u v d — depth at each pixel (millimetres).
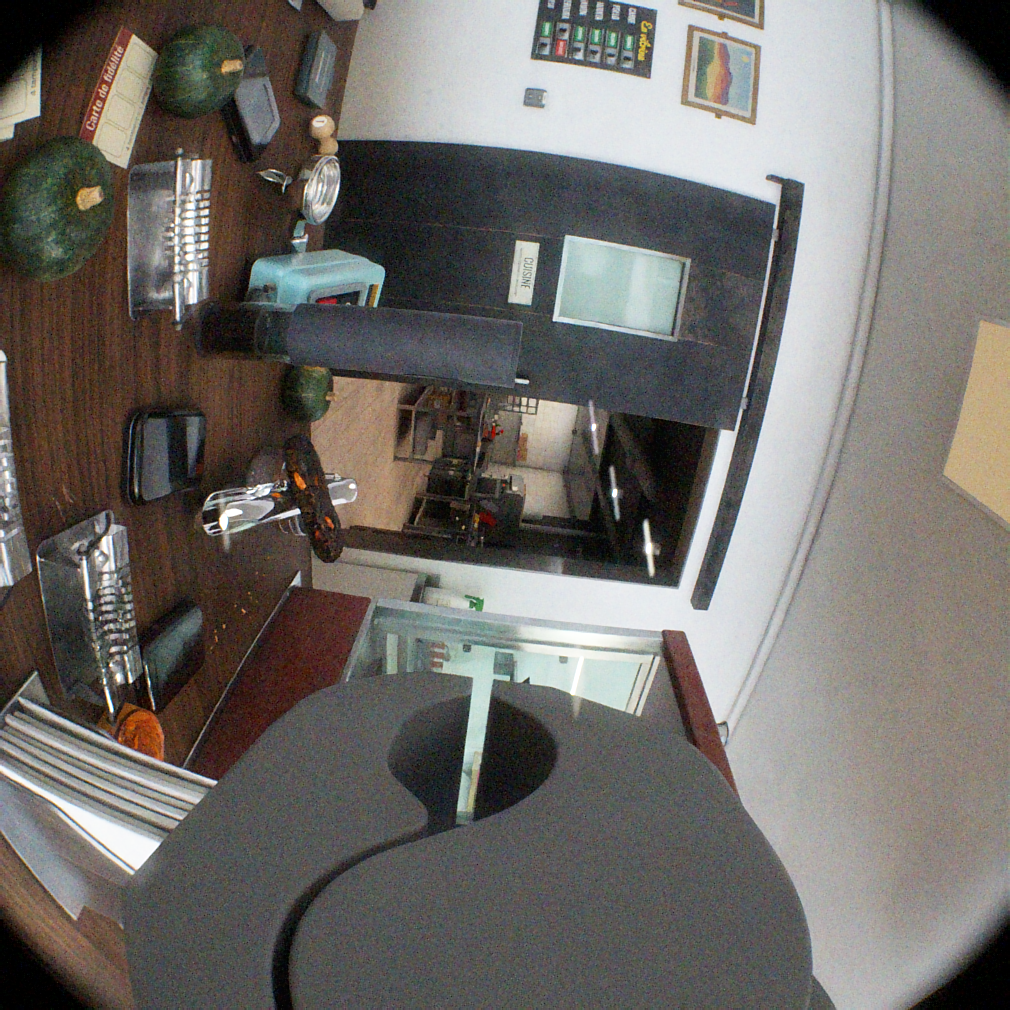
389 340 410
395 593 2502
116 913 233
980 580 1355
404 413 6844
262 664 616
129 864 202
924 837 1285
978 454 1414
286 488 564
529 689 123
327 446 3901
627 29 1698
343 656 656
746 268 2049
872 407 2103
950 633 1462
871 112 1734
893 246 1884
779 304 2079
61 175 167
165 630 398
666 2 1632
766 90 1767
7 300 196
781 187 1941
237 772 57
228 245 429
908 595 1737
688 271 2070
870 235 1975
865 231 1976
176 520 429
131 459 338
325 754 66
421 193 1990
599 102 1859
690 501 2654
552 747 82
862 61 1626
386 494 6414
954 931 943
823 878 1753
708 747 579
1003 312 1259
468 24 1726
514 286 2128
